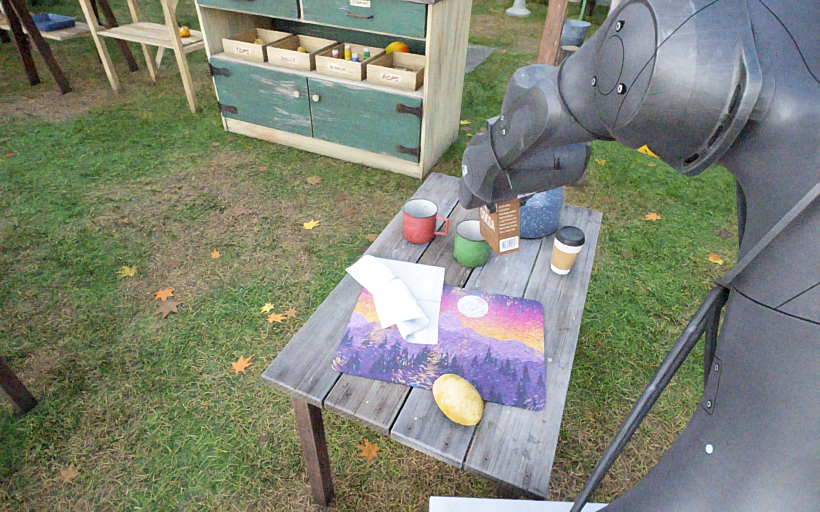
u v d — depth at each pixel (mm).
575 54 450
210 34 2578
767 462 229
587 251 1159
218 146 2744
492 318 961
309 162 2633
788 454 222
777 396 224
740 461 239
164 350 1553
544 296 1024
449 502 640
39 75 3547
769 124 231
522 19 5700
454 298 1003
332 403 793
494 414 789
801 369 215
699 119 240
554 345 914
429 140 2448
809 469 216
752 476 234
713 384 266
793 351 217
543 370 861
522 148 519
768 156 234
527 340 917
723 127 237
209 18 2542
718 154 243
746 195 256
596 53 409
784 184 223
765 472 229
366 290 1012
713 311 290
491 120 815
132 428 1328
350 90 2361
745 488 235
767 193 233
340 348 883
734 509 237
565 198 2428
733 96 228
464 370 854
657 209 2374
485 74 3975
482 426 770
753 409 235
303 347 886
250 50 2545
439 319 953
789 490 222
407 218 1123
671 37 236
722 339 264
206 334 1611
